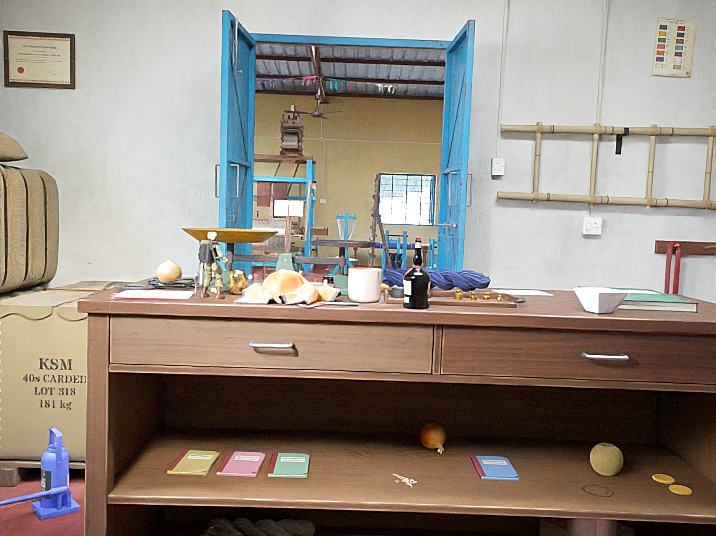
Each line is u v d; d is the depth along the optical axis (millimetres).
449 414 2083
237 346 1539
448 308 1571
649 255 3656
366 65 11963
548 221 3638
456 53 3418
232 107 3238
